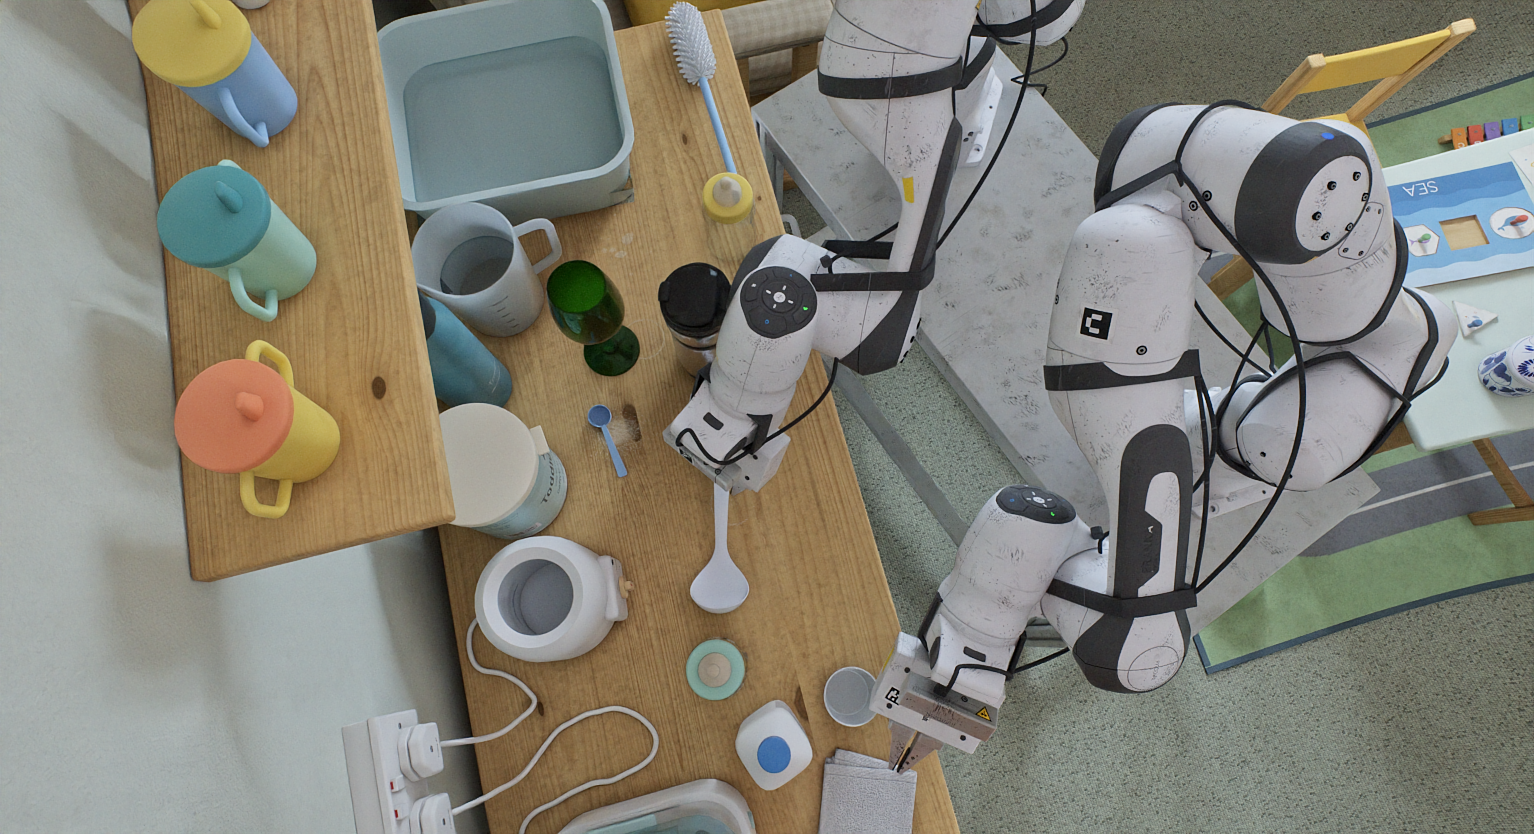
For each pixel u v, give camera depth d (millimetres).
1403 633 1827
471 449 889
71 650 477
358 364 621
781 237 822
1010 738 1780
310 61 685
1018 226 1263
